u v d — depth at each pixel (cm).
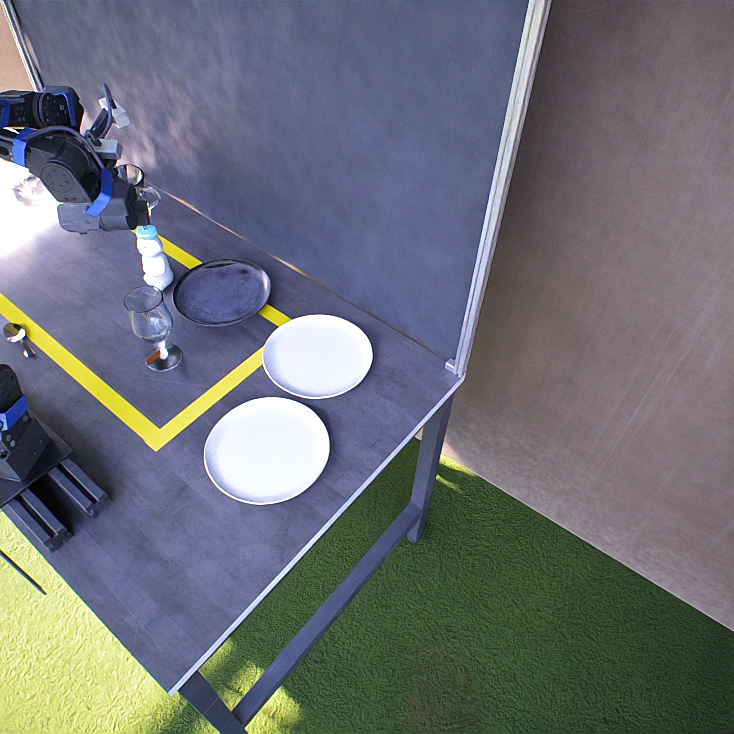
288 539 98.0
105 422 111.4
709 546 149.0
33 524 93.9
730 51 83.6
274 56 104.2
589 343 132.6
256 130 119.1
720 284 105.9
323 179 115.2
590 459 156.1
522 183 117.8
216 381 118.4
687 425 129.9
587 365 136.9
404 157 98.8
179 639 87.5
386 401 116.5
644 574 172.7
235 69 112.1
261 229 139.4
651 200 104.2
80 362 120.5
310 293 135.2
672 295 113.1
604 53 94.0
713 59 85.5
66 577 92.7
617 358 130.4
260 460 106.2
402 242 111.6
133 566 94.2
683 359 120.3
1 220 149.2
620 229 111.2
